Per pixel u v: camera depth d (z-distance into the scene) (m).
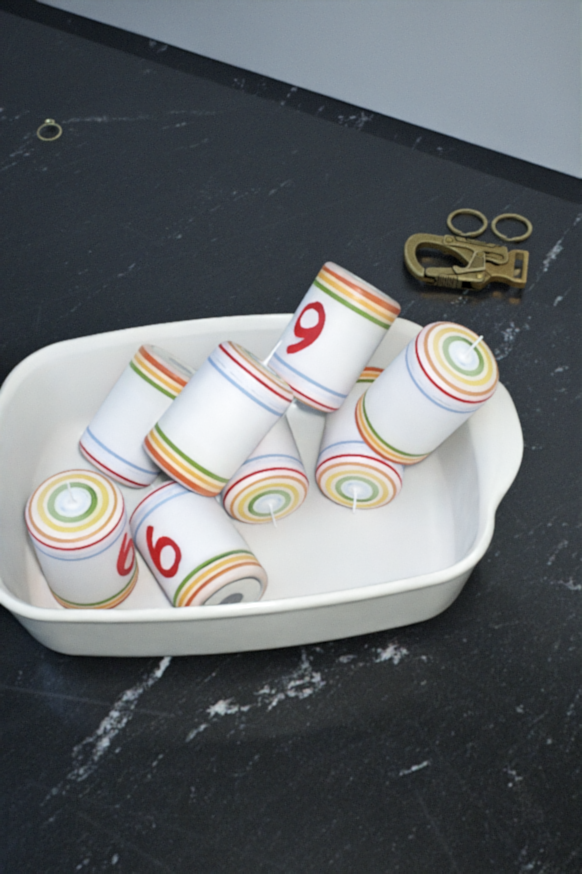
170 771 0.482
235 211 0.744
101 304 0.685
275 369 0.535
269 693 0.506
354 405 0.553
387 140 0.796
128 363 0.578
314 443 0.596
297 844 0.460
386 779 0.478
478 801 0.471
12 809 0.472
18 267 0.709
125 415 0.539
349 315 0.520
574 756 0.484
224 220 0.738
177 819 0.468
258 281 0.696
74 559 0.480
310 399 0.531
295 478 0.532
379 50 0.779
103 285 0.696
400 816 0.467
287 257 0.711
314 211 0.743
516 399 0.625
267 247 0.718
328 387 0.531
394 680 0.510
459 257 0.698
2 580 0.476
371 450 0.532
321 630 0.491
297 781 0.478
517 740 0.489
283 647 0.522
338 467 0.534
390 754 0.486
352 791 0.475
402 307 0.678
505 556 0.554
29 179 0.772
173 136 0.804
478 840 0.460
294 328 0.533
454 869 0.452
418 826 0.464
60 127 0.810
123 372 0.553
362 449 0.532
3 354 0.657
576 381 0.634
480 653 0.518
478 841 0.460
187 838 0.463
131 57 0.878
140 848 0.460
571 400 0.624
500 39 0.719
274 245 0.720
